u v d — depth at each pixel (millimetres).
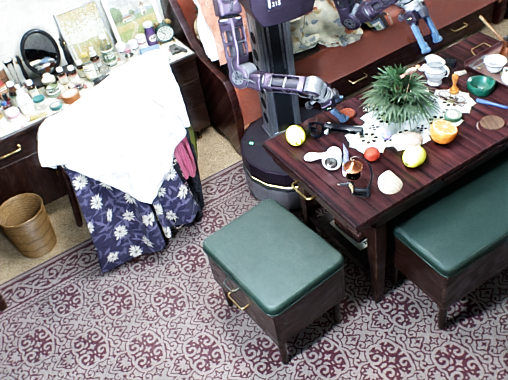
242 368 2423
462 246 2188
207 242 2374
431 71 2556
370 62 3514
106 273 2885
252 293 2173
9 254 3073
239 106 3157
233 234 2379
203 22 2936
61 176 3122
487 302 2491
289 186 2878
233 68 2380
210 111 3470
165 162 2591
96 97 2354
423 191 2207
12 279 2938
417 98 2332
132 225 2756
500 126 2352
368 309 2543
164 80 2588
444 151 2300
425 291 2346
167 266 2865
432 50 3817
